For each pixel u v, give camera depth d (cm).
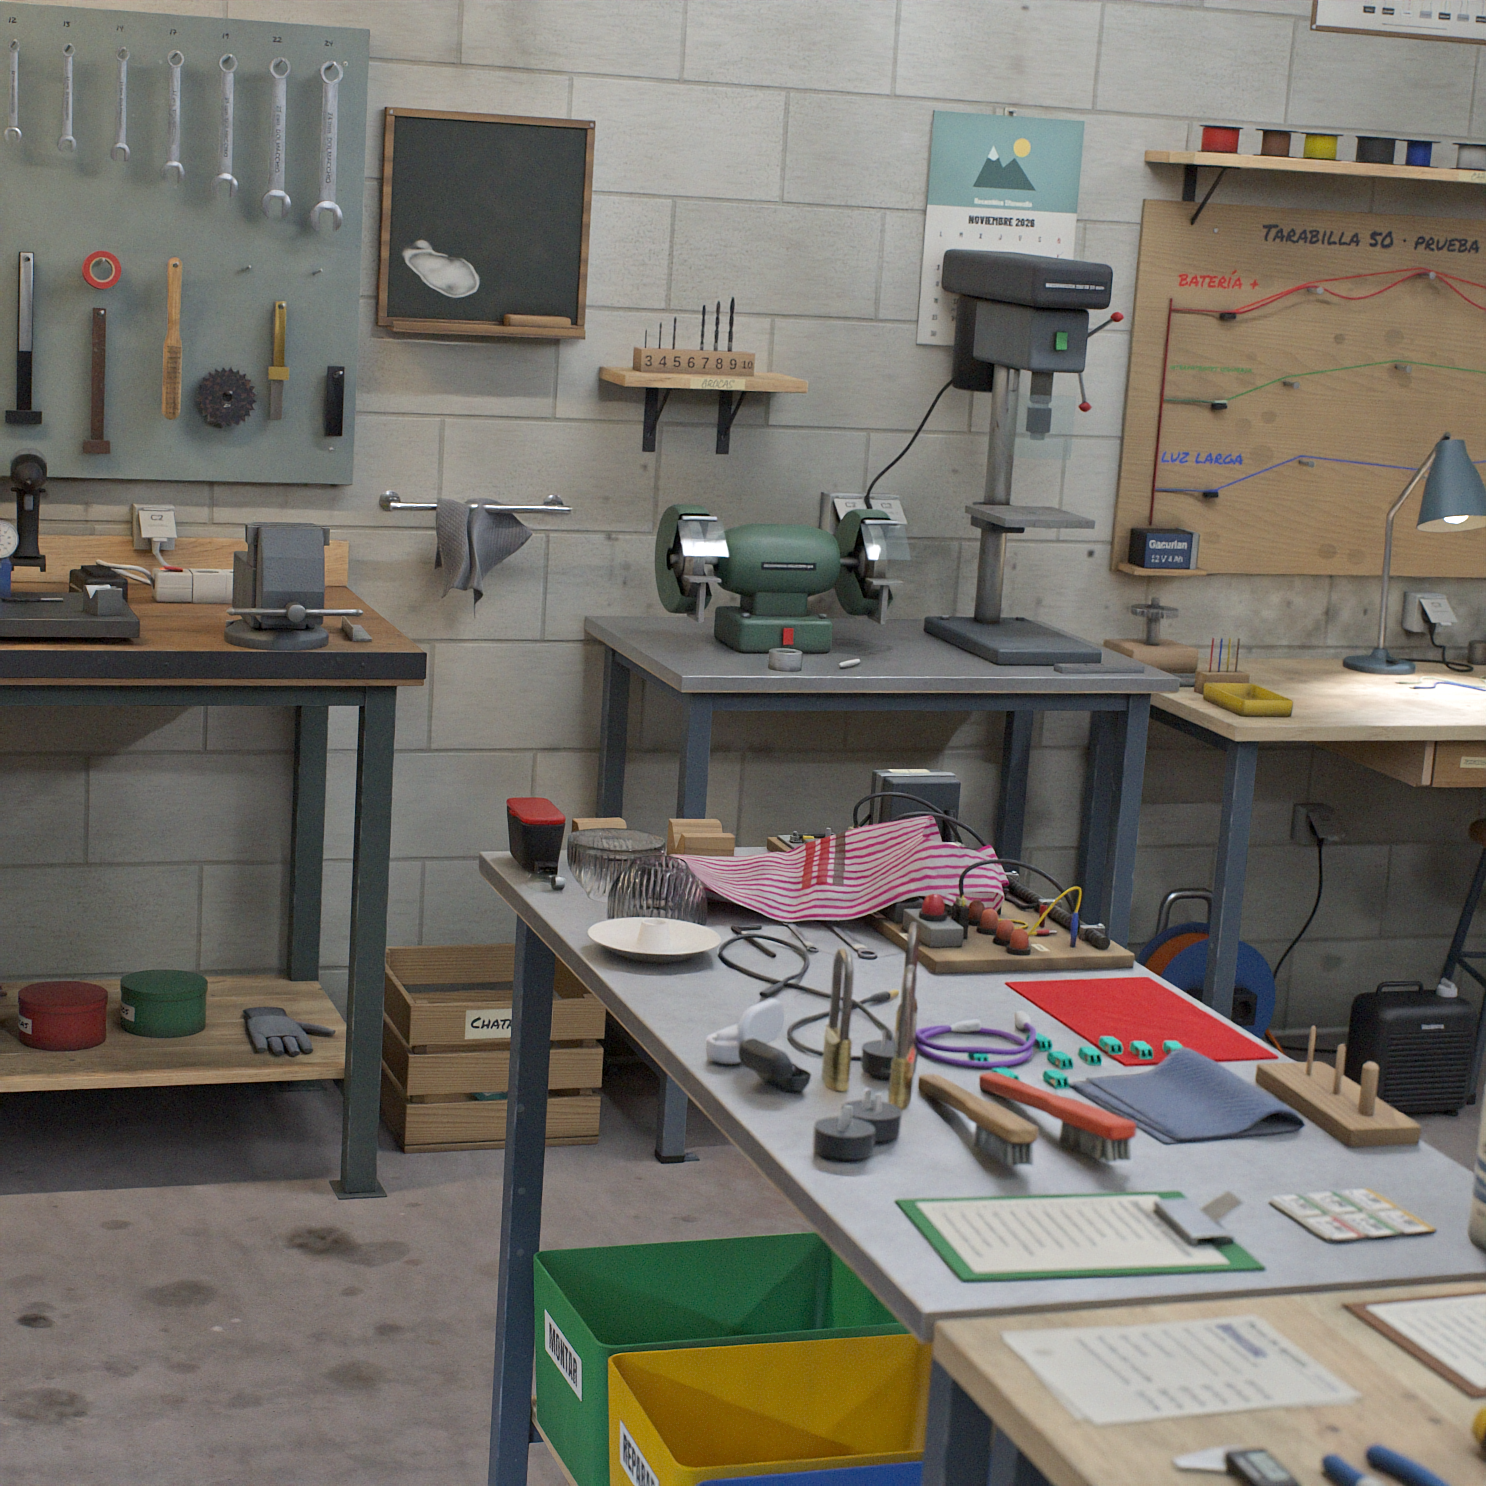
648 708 533.5
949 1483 222.4
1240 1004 548.3
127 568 476.4
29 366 481.6
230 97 481.0
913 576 544.7
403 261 500.8
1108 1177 246.0
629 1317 352.4
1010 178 533.5
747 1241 356.1
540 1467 378.0
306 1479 370.5
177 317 485.3
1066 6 530.9
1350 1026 546.1
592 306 514.5
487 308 507.1
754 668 483.3
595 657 528.3
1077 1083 269.4
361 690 453.3
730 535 497.3
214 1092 515.2
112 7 478.5
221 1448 377.6
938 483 542.4
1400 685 550.2
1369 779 585.4
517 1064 343.5
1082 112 536.2
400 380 506.4
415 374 507.1
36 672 432.1
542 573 521.8
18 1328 410.5
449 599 517.4
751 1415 325.1
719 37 511.7
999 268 505.3
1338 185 555.7
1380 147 541.4
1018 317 502.6
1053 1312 218.5
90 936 509.5
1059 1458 192.9
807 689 479.6
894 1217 233.4
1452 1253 233.4
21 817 501.4
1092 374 547.7
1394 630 580.0
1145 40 537.1
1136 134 540.4
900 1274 221.5
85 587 442.0
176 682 439.4
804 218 523.5
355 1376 401.9
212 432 495.1
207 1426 383.6
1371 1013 539.2
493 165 502.3
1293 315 555.8
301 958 515.2
